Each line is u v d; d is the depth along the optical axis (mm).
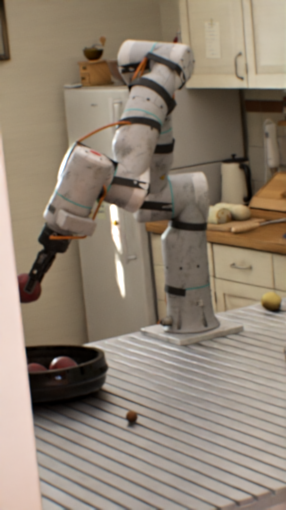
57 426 3198
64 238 3355
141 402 3325
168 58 3616
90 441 3067
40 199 6557
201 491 2697
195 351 3748
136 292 6219
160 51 3630
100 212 6361
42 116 6518
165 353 3758
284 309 4134
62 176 3374
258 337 3834
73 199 3352
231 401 3265
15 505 1584
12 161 6460
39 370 3396
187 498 2667
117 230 6263
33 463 1591
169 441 3016
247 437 2994
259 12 5619
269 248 5375
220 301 5760
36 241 6569
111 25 6664
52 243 3391
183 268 3861
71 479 2839
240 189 6109
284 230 5577
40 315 6620
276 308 4114
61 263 6652
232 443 2964
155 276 6149
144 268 6151
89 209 3385
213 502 2634
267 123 6231
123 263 6271
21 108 6456
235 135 6337
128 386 3472
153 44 3654
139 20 6744
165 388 3424
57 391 3340
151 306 6190
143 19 6755
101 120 6217
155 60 3615
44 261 3370
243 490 2688
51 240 3390
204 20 5942
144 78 3574
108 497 2715
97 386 3398
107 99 6143
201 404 3264
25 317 6579
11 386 1566
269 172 6280
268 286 5465
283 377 3423
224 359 3640
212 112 6258
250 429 3046
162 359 3698
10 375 1564
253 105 6293
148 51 3641
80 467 2902
